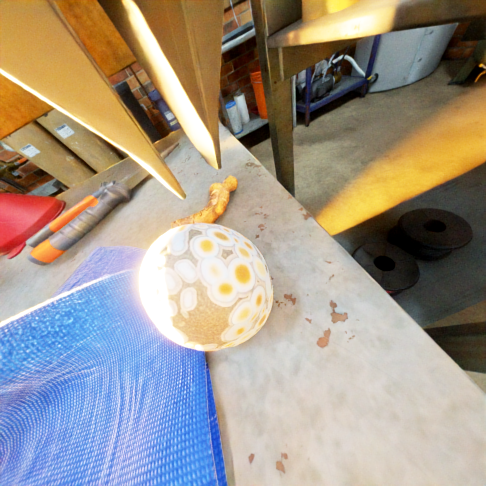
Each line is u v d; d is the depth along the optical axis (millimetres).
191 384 66
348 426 52
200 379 66
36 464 68
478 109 1121
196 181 178
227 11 1364
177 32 53
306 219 103
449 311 465
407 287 457
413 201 682
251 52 1589
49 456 69
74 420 76
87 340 84
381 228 661
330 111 1767
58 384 82
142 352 85
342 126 1533
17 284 177
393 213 680
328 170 1257
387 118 1384
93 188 287
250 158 169
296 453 52
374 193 1009
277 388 62
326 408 56
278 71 274
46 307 78
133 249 142
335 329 67
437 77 1487
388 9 104
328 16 156
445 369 52
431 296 495
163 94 81
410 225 537
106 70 231
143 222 165
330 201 1083
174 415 61
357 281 74
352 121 1526
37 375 74
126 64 233
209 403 65
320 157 1378
